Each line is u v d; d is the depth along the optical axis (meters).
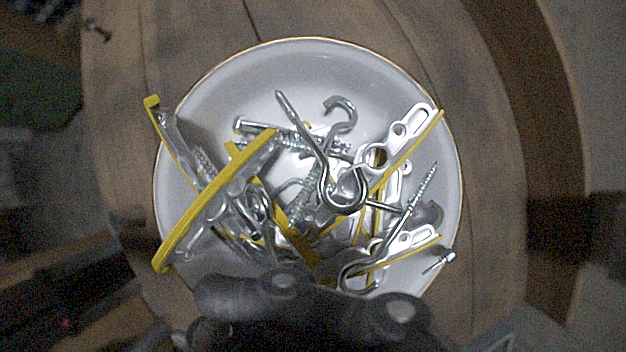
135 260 0.198
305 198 0.112
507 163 0.189
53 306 0.187
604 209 0.090
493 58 0.174
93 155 0.184
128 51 0.172
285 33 0.176
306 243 0.129
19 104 0.532
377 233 0.136
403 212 0.118
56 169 1.088
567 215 0.130
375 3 0.172
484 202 0.193
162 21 0.170
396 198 0.133
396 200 0.133
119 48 0.171
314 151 0.121
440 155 0.122
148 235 0.194
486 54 0.176
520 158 0.188
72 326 0.203
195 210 0.098
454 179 0.116
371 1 0.172
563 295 0.133
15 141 0.891
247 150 0.126
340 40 0.102
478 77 0.179
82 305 0.249
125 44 0.171
